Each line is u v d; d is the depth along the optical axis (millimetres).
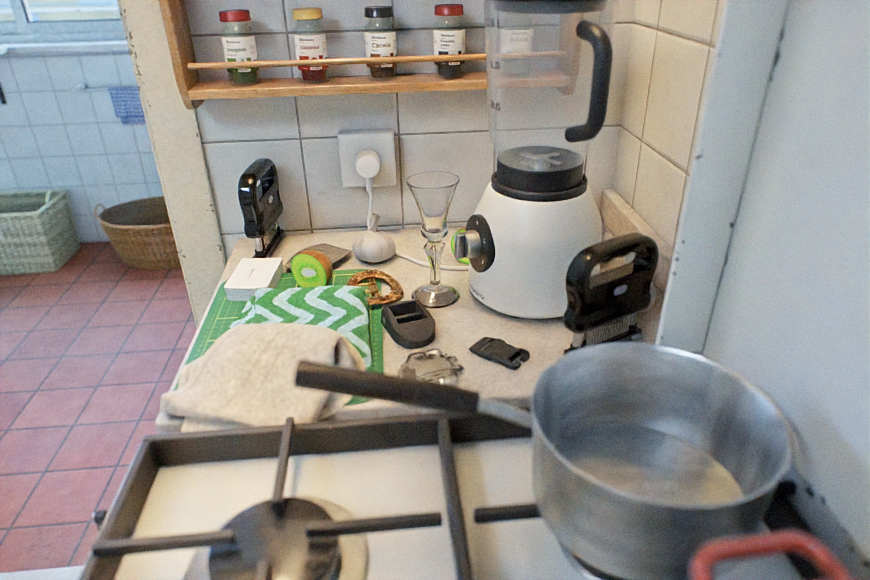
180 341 2383
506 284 746
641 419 545
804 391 466
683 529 381
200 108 919
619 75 953
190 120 914
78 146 2972
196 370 644
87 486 1747
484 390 650
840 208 420
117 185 3079
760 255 513
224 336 665
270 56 894
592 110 612
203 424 601
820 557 302
